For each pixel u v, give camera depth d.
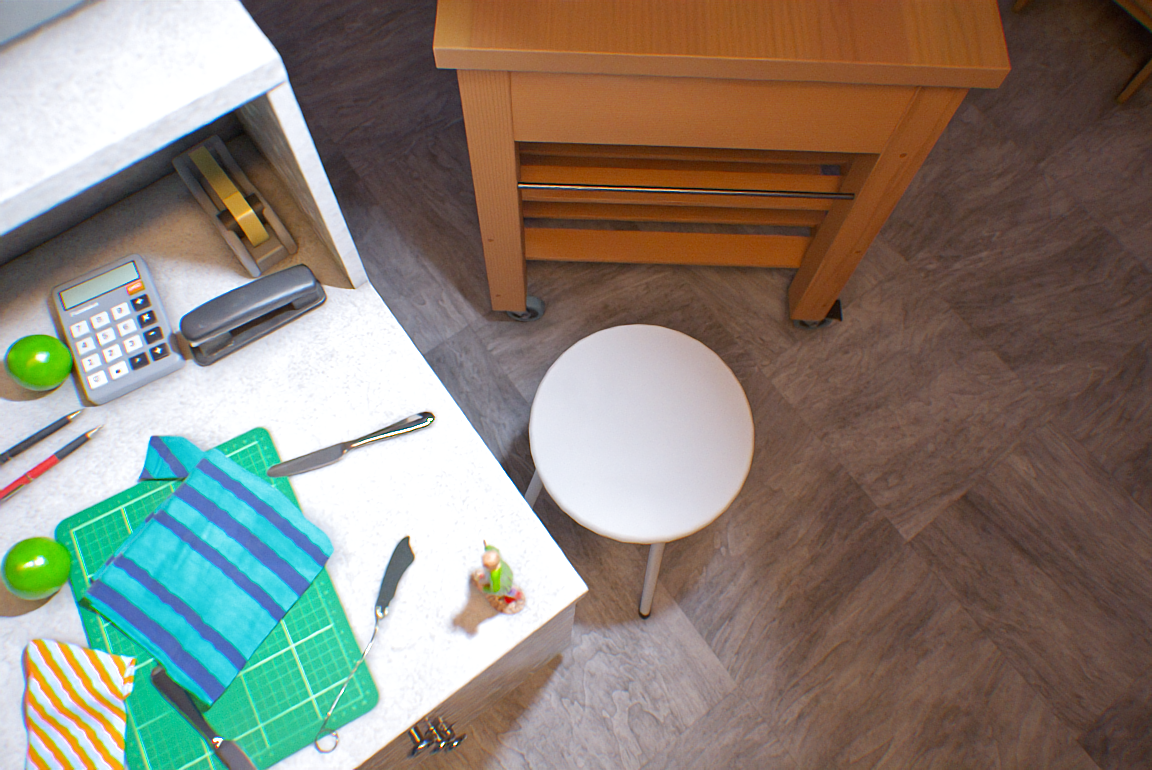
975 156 1.989
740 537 1.646
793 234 1.897
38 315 0.950
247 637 0.817
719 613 1.592
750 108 1.154
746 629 1.583
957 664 1.570
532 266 1.849
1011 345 1.812
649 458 1.224
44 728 0.791
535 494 1.417
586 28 1.045
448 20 1.043
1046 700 1.551
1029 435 1.739
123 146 0.621
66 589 0.842
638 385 1.265
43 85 0.627
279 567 0.838
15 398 0.914
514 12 1.051
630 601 1.596
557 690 1.535
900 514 1.671
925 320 1.828
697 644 1.571
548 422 1.237
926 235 1.906
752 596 1.605
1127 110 2.052
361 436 0.903
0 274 0.967
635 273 1.850
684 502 1.200
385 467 0.897
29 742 0.789
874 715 1.534
